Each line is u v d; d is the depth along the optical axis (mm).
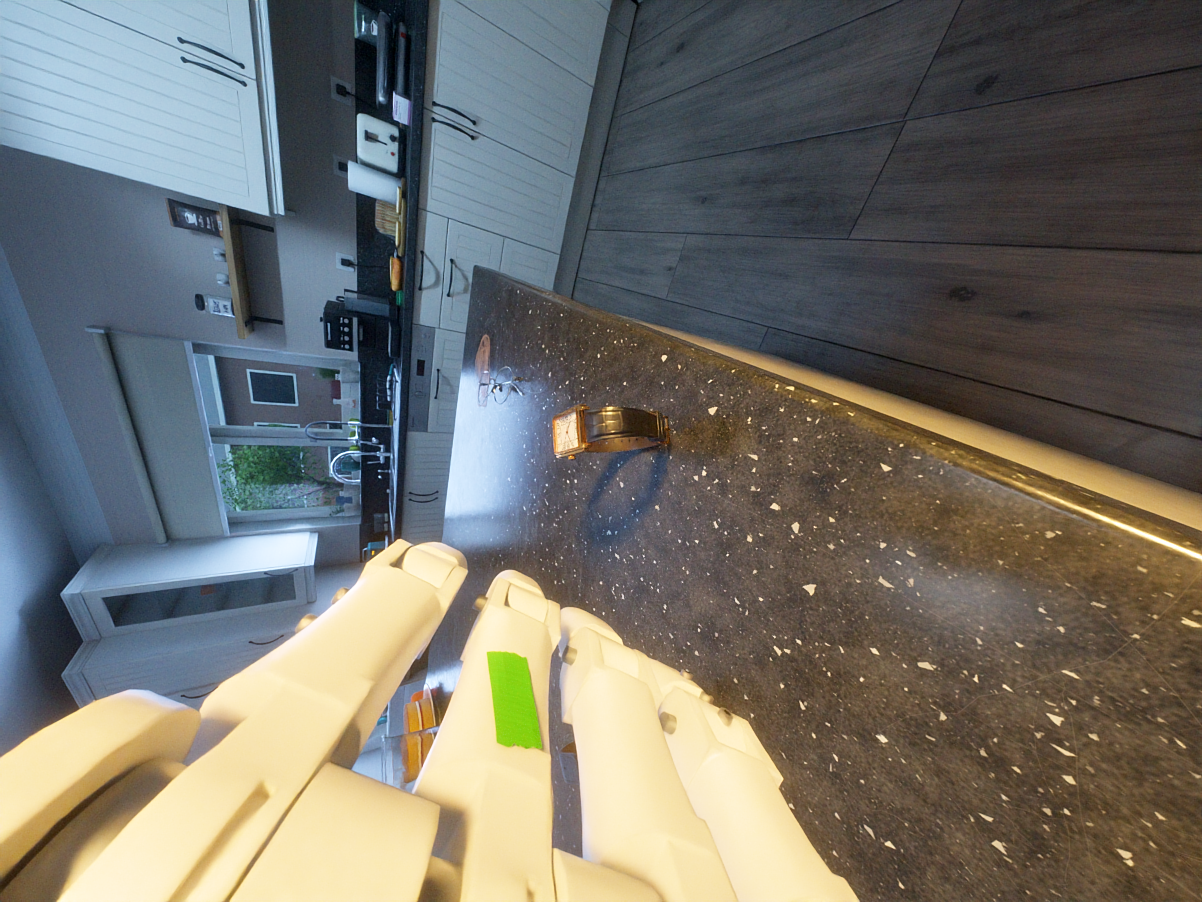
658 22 1546
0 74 1164
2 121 1203
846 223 946
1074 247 643
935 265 799
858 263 924
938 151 795
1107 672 96
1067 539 101
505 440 502
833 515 152
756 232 1163
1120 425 604
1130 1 596
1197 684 85
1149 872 91
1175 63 563
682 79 1431
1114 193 609
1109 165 613
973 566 117
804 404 162
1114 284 609
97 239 1633
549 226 1894
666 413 235
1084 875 99
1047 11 668
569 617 90
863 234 914
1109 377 613
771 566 175
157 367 1910
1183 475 558
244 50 1345
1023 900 108
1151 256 580
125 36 1227
